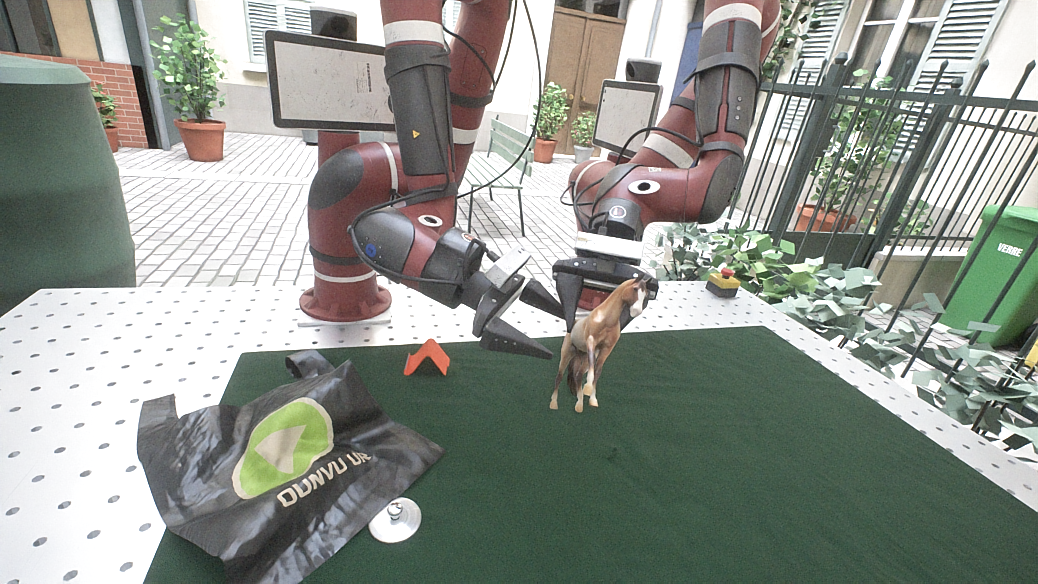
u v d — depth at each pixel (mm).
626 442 775
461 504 625
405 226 602
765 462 773
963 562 635
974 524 701
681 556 593
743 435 830
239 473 622
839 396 987
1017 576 624
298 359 826
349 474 625
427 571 535
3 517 528
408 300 1148
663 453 763
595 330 535
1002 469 831
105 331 877
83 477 589
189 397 745
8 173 1300
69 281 1499
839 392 1002
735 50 676
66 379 746
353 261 975
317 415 670
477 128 908
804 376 1046
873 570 607
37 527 523
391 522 578
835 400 971
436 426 755
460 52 798
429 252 594
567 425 797
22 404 686
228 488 597
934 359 1203
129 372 781
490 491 650
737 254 1903
